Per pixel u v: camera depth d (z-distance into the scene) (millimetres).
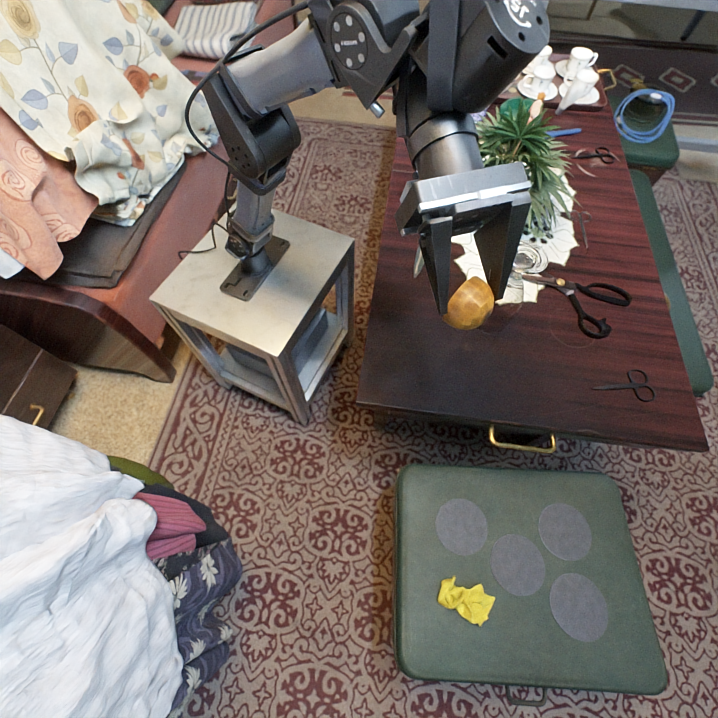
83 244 940
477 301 357
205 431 1208
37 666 402
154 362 1124
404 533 719
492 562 691
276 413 1243
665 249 1074
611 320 740
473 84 275
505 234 330
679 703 936
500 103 1071
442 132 309
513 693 933
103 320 918
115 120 821
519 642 642
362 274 1517
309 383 1136
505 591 673
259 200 601
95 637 458
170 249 1130
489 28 244
